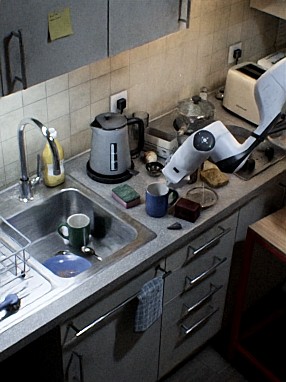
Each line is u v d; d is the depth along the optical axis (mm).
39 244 2338
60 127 2398
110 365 2288
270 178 2463
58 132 2402
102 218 2303
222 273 2605
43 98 2272
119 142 2326
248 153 2037
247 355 2763
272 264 2943
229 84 2787
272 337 3023
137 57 2528
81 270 2229
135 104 2648
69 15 1789
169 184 2170
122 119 2334
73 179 2402
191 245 2317
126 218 2234
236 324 2741
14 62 1728
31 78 1796
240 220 2508
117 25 1942
